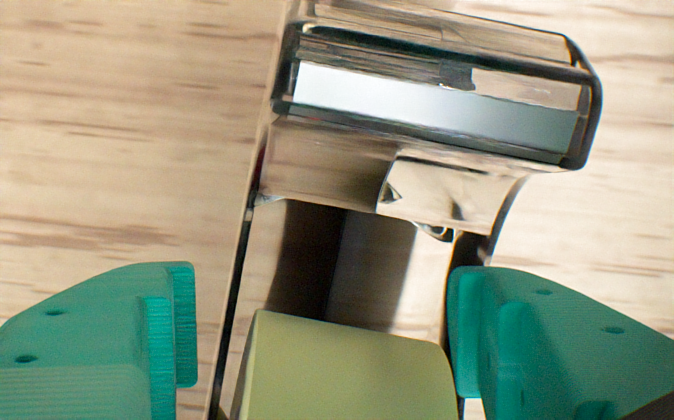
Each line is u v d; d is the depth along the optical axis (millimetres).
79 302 98
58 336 90
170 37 143
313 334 119
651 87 141
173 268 109
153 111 146
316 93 94
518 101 93
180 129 147
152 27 142
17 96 147
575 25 139
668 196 146
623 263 150
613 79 141
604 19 138
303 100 95
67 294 100
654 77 140
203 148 148
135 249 154
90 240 154
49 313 96
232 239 152
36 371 54
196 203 151
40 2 142
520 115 94
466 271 107
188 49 143
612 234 148
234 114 146
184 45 143
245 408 111
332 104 95
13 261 156
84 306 97
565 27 139
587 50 140
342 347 117
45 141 149
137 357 86
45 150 150
